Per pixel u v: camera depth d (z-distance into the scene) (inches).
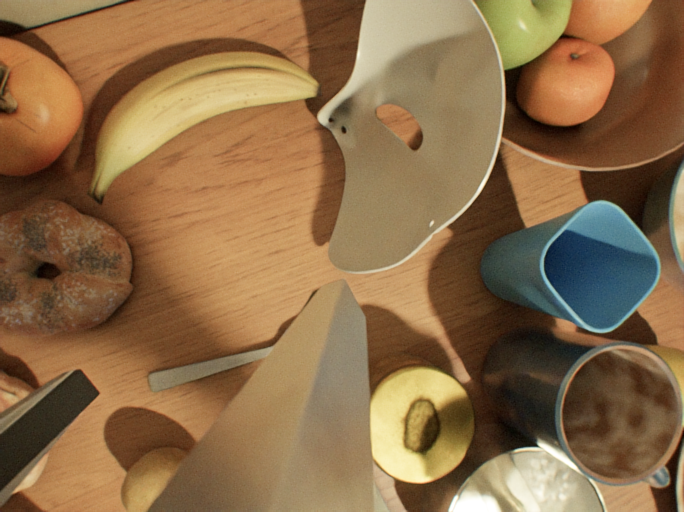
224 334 12.18
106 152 10.64
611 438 11.24
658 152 11.04
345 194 12.73
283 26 12.73
